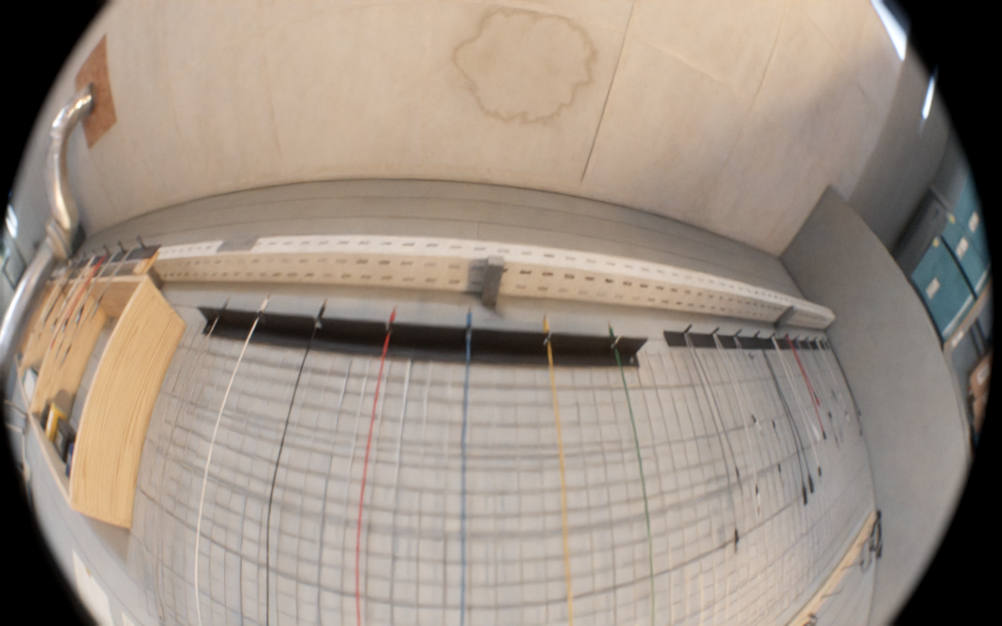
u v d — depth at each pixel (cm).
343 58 58.7
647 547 37.1
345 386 49.6
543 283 64.1
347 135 81.3
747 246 115.4
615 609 29.3
